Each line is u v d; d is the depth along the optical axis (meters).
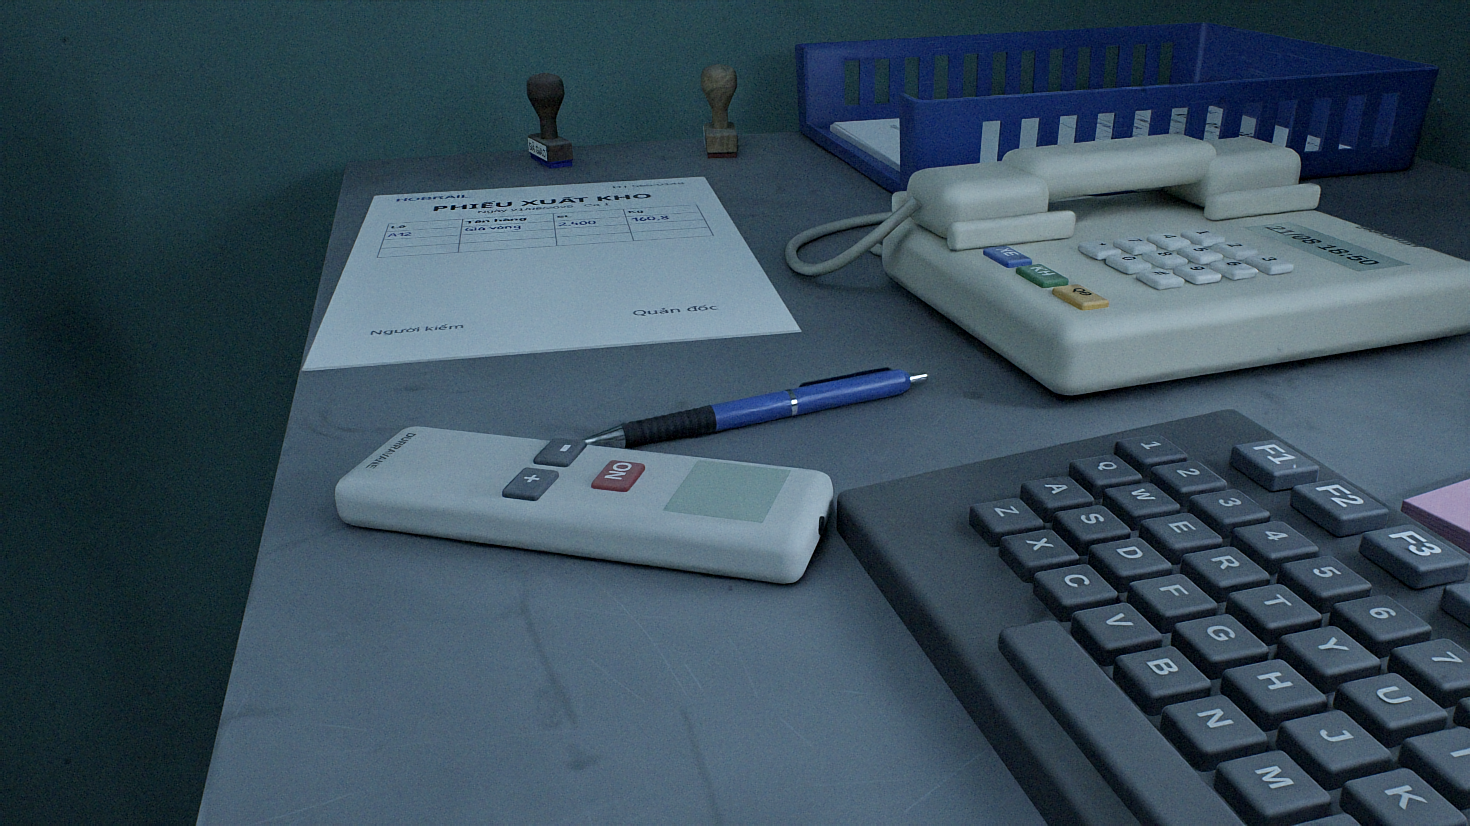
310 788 0.275
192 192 0.895
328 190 0.917
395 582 0.353
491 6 0.895
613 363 0.506
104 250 0.896
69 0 0.829
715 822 0.262
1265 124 0.742
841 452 0.426
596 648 0.322
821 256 0.638
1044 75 0.962
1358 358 0.496
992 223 0.524
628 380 0.489
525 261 0.637
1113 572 0.312
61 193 0.874
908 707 0.297
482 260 0.640
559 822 0.263
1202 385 0.474
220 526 0.999
